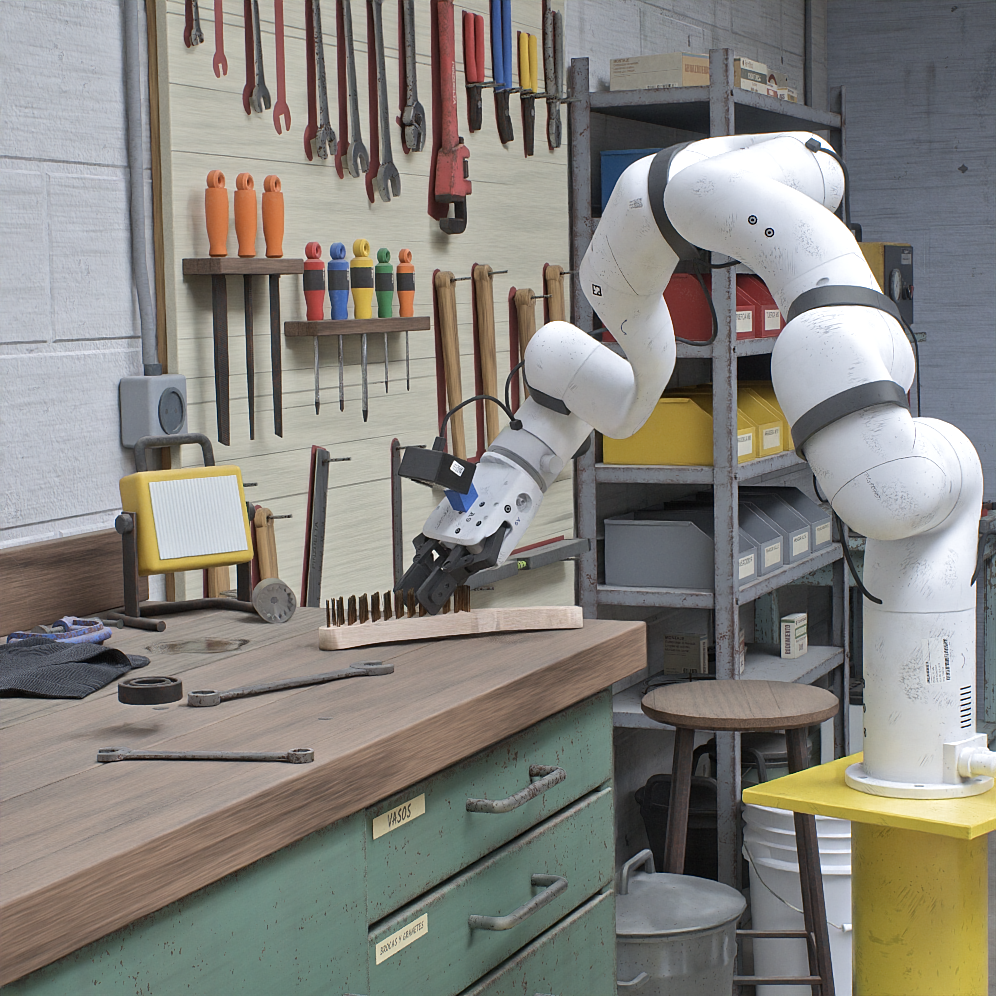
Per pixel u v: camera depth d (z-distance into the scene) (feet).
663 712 11.276
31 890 4.317
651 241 6.665
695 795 13.964
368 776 5.671
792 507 14.953
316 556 9.656
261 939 5.245
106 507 8.382
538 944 7.026
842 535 6.053
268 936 5.276
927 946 6.053
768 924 12.372
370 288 9.848
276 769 5.376
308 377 9.621
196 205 8.727
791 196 6.117
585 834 7.387
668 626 14.596
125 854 4.617
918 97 17.859
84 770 5.424
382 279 10.046
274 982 5.308
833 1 18.058
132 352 8.532
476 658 6.956
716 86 12.328
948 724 6.042
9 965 4.245
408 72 10.402
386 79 10.283
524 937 6.902
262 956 5.251
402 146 10.451
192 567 7.823
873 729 6.122
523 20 11.807
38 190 7.932
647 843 14.281
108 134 8.351
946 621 6.015
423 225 10.686
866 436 5.786
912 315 16.987
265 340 9.261
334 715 6.055
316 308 9.436
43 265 7.970
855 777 6.145
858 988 6.203
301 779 5.334
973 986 6.107
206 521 7.867
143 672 6.817
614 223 6.707
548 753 7.063
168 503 7.771
